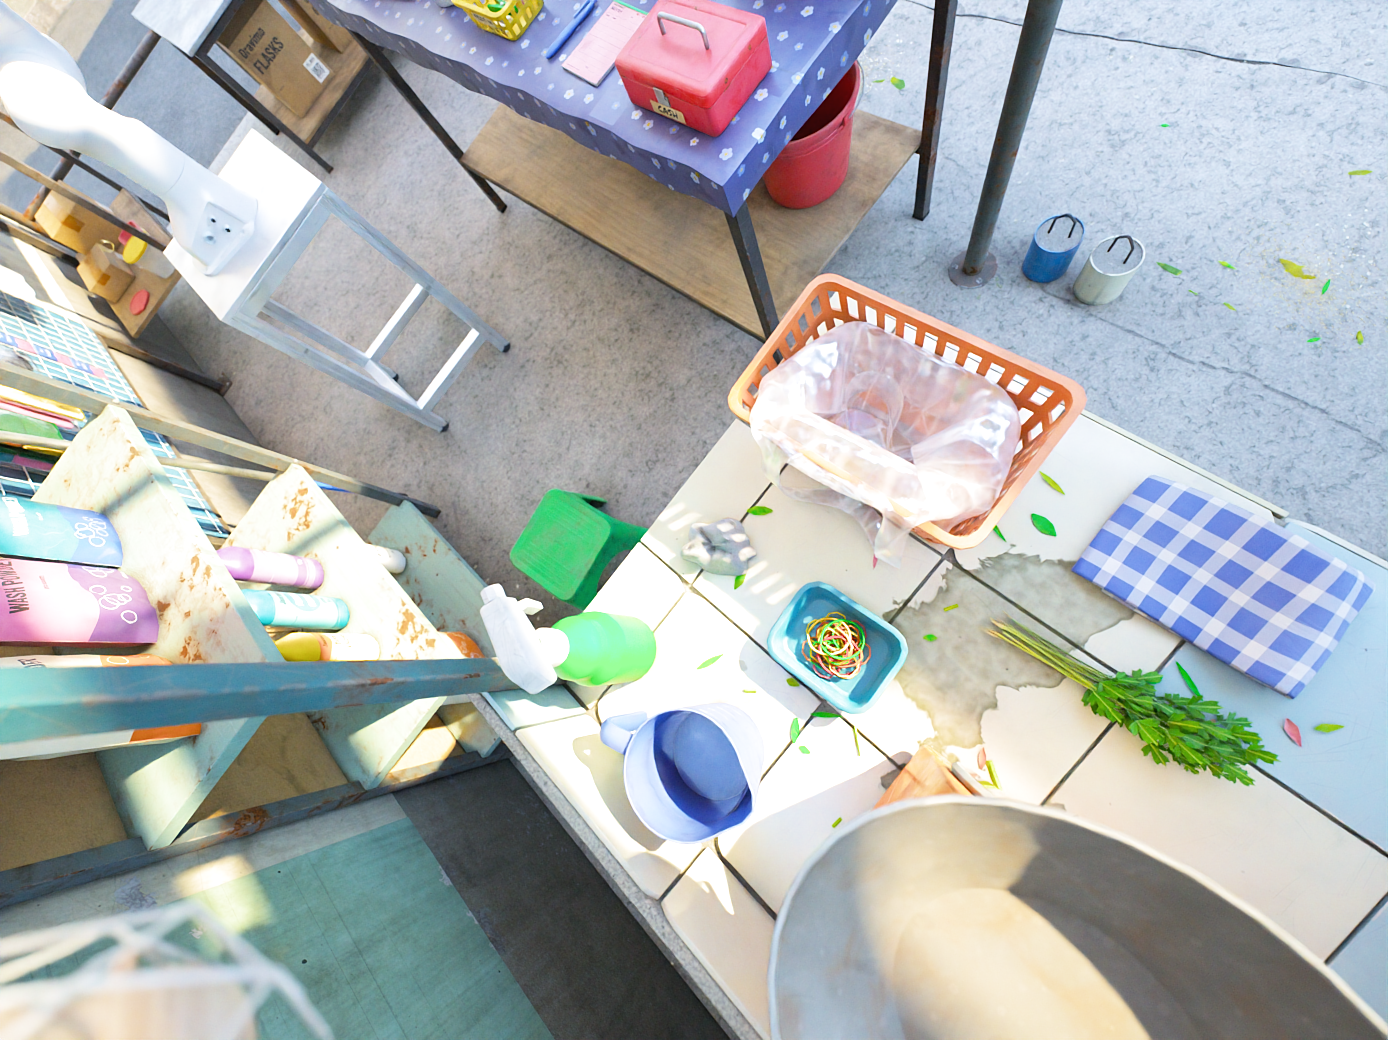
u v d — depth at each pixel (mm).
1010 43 1511
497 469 1808
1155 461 529
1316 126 1228
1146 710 473
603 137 947
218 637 806
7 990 606
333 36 2331
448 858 1147
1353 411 1106
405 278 2156
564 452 1732
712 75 772
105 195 3191
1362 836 434
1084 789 497
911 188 1522
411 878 1050
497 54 1051
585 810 498
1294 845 444
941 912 310
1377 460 1078
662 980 1258
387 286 2182
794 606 586
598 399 1730
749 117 822
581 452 1711
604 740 515
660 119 880
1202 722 455
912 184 1523
